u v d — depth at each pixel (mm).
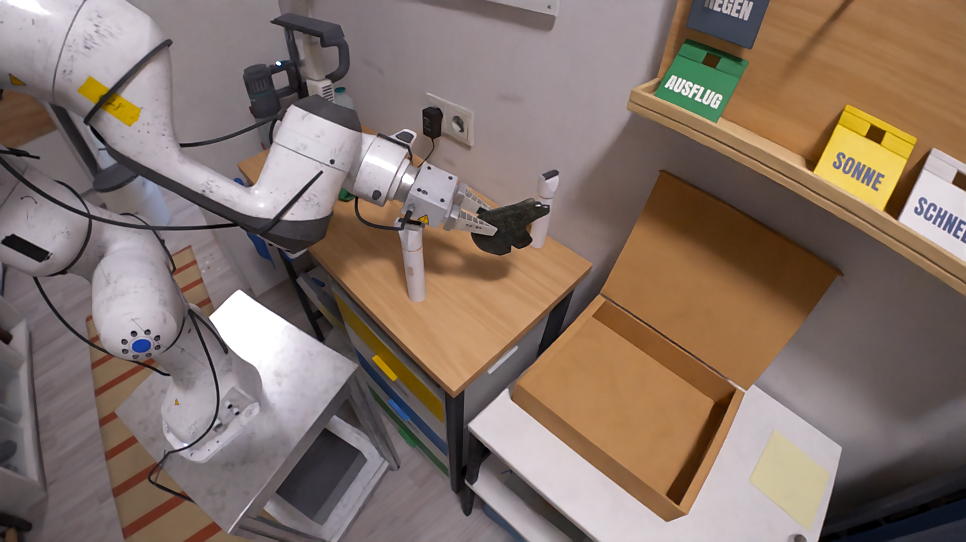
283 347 768
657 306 594
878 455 470
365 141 492
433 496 1211
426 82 841
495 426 554
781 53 345
